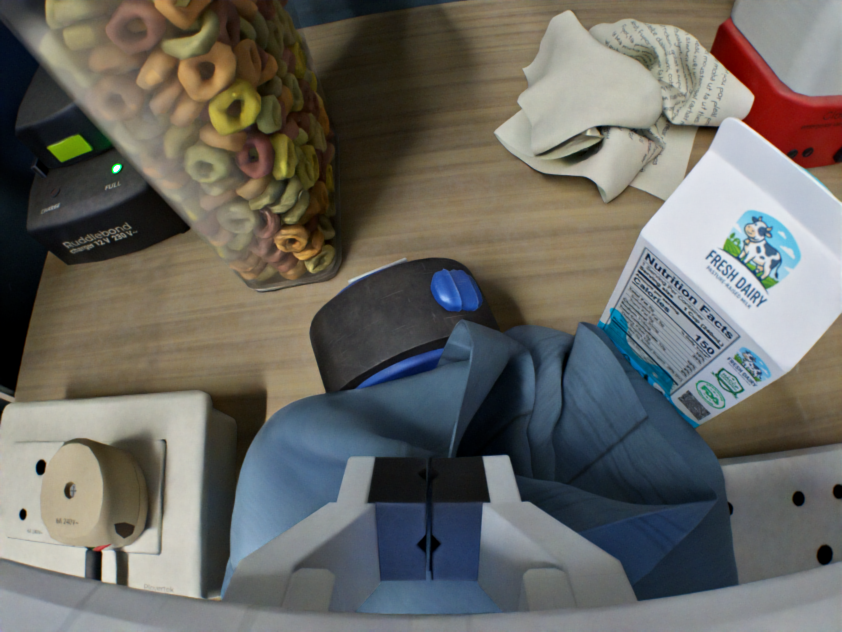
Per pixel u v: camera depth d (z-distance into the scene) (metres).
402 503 0.079
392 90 0.298
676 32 0.222
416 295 0.165
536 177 0.256
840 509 0.138
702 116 0.224
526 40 0.301
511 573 0.073
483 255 0.242
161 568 0.170
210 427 0.196
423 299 0.165
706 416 0.170
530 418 0.156
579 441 0.156
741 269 0.125
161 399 0.198
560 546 0.065
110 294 0.273
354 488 0.083
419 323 0.161
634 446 0.157
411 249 0.250
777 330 0.119
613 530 0.135
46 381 0.258
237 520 0.167
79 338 0.265
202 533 0.176
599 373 0.159
